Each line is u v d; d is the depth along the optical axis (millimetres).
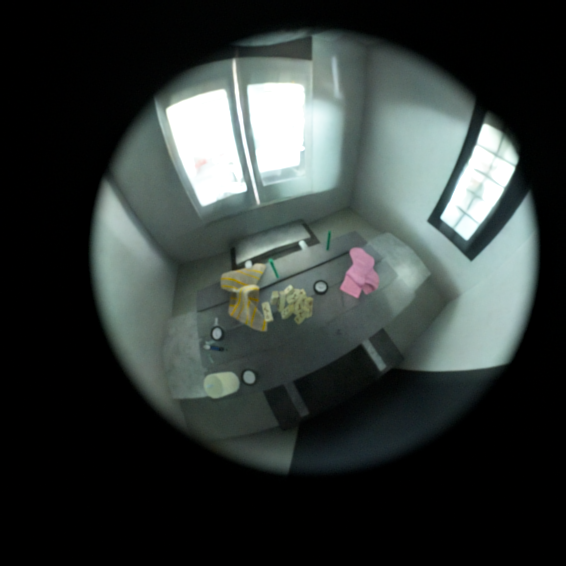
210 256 1132
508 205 240
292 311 413
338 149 1003
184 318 518
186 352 384
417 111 445
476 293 441
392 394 297
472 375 117
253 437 261
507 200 238
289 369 339
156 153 370
